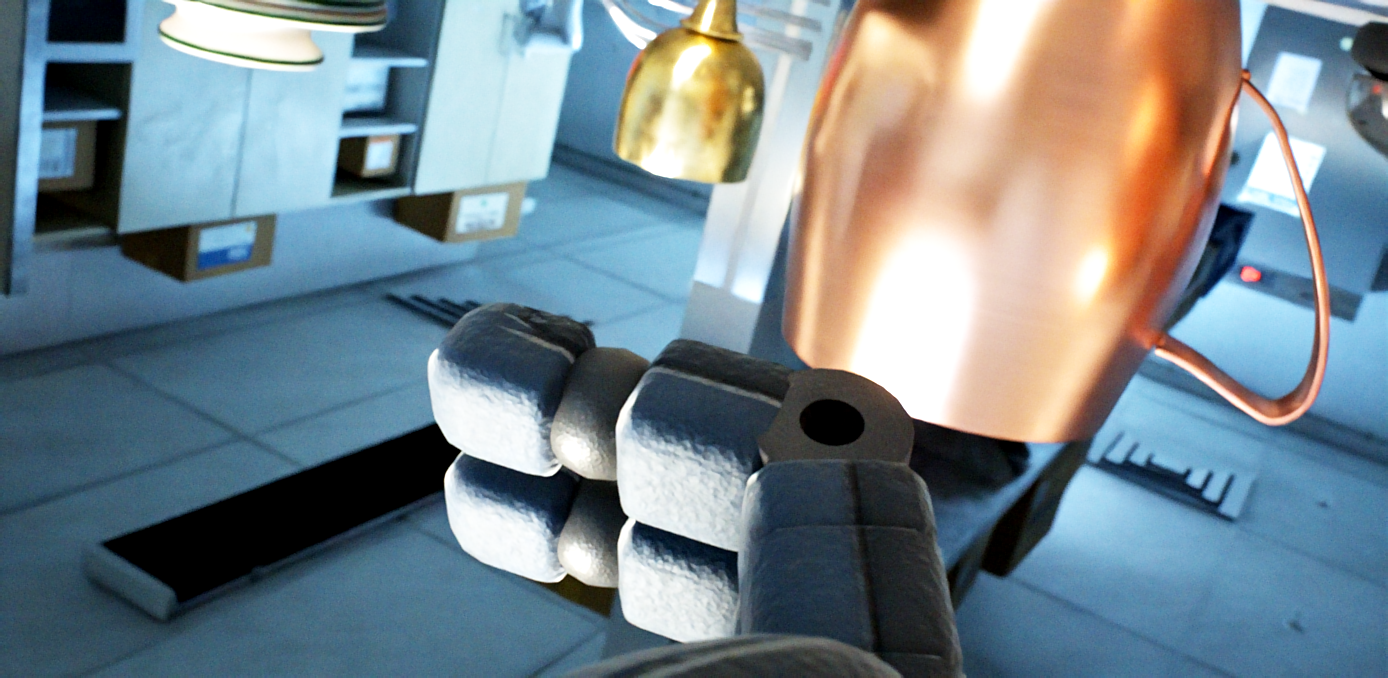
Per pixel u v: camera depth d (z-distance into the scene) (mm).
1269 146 5287
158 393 3825
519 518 152
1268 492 5262
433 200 4950
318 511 3258
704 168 415
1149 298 277
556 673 2990
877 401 136
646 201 7404
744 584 125
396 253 5210
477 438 145
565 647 3088
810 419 142
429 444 3746
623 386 139
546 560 155
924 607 116
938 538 2662
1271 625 4107
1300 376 6100
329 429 3864
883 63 274
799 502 124
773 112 1952
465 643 3017
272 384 4062
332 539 3258
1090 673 3558
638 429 134
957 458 3072
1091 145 258
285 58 477
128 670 2658
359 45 4429
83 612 2799
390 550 3317
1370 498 5487
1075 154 258
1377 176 5124
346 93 4355
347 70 4114
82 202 3620
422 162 4597
